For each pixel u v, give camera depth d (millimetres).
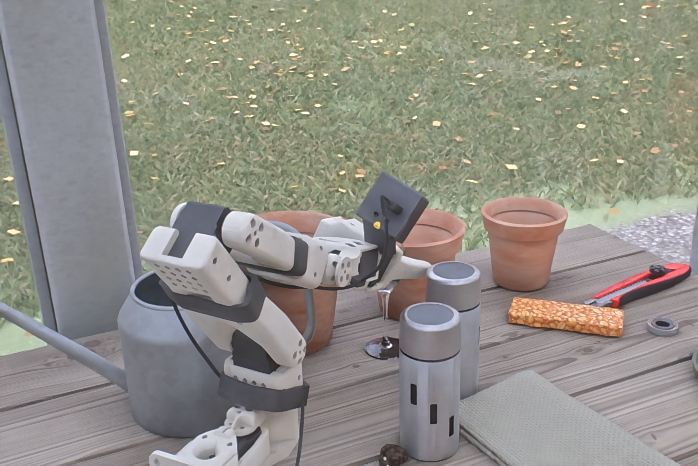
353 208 3443
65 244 866
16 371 820
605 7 7068
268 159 4001
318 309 810
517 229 905
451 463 665
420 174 3796
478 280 705
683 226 3277
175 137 4294
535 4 7139
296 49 5746
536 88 5135
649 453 661
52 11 785
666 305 911
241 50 5736
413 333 625
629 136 4312
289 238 543
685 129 4407
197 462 538
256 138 4269
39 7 779
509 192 3634
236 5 6815
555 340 845
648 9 7097
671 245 3102
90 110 831
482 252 1064
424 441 658
